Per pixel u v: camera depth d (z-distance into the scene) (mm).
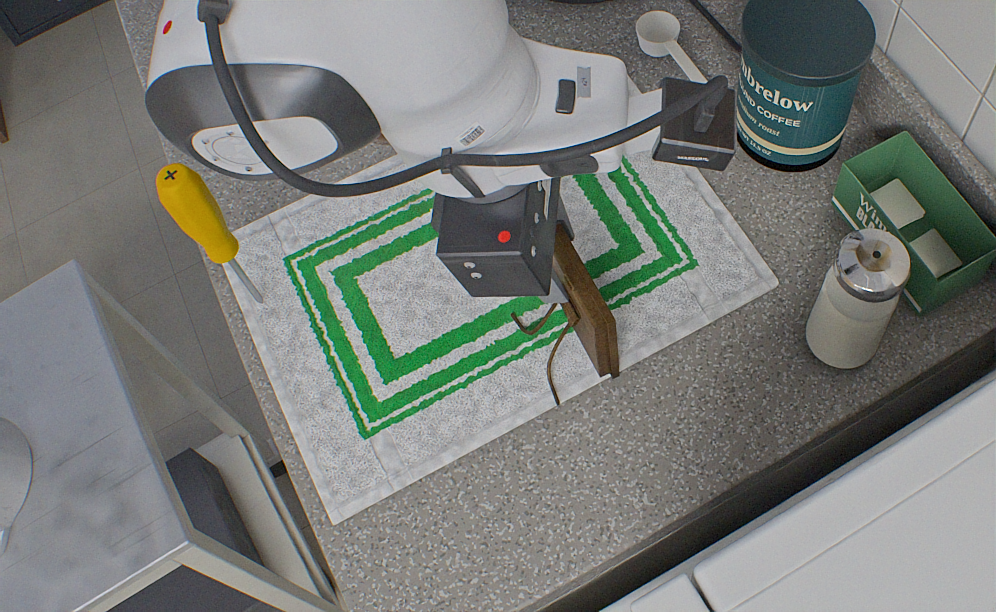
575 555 685
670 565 854
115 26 2099
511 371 744
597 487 708
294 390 732
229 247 673
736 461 720
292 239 793
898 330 771
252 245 790
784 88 738
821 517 419
